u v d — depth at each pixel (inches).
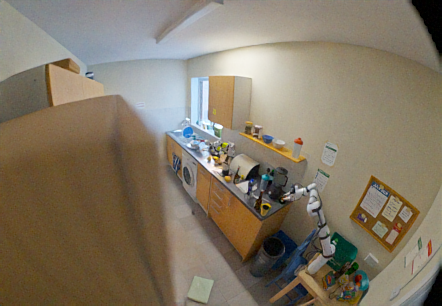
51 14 19.53
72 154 2.01
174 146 135.63
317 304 22.10
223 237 86.26
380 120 19.91
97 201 2.47
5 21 9.33
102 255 3.05
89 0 20.19
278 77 55.51
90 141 2.06
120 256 3.26
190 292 56.78
